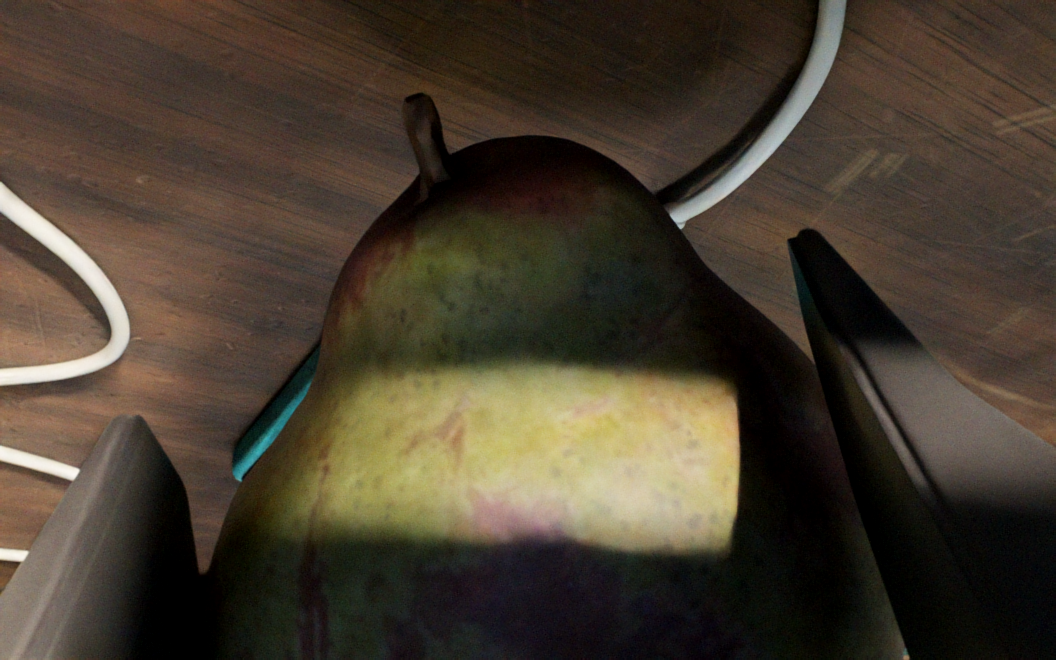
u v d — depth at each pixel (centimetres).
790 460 11.5
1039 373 30.2
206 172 21.4
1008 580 7.4
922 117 19.9
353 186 21.8
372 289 11.8
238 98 19.3
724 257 24.4
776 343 12.1
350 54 18.3
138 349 28.7
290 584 11.2
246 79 18.9
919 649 10.4
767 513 11.0
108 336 28.0
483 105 19.5
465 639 10.4
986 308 26.7
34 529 43.9
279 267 24.8
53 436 34.5
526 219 11.4
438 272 11.4
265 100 19.4
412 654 10.5
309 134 20.3
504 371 11.1
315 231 23.4
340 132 20.2
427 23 17.6
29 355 29.0
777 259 24.5
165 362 29.4
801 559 11.1
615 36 17.9
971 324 27.5
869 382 9.4
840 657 11.3
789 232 23.5
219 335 27.9
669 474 10.7
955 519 8.0
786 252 24.2
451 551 10.5
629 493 10.6
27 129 20.1
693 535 10.6
